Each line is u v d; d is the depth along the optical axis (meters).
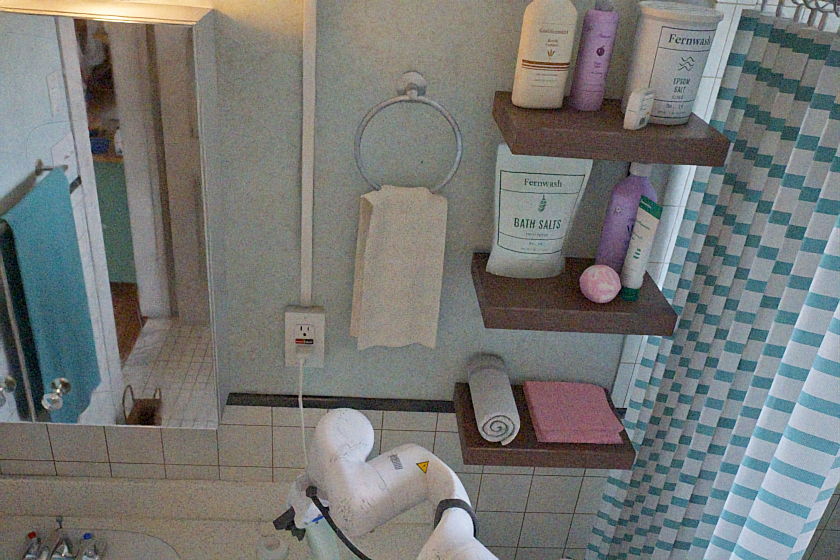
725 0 1.086
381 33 1.096
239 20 1.079
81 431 1.433
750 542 0.964
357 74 1.124
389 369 1.399
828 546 1.684
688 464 1.153
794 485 0.904
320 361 1.344
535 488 1.558
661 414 1.281
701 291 1.123
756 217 0.985
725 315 1.058
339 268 1.288
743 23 1.051
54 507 1.502
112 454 1.464
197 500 1.509
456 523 0.797
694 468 1.153
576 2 1.086
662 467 1.252
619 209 1.160
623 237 1.174
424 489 0.897
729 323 1.063
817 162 0.866
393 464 0.891
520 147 0.994
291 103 1.142
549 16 0.997
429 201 1.168
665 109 1.032
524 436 1.292
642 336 1.376
